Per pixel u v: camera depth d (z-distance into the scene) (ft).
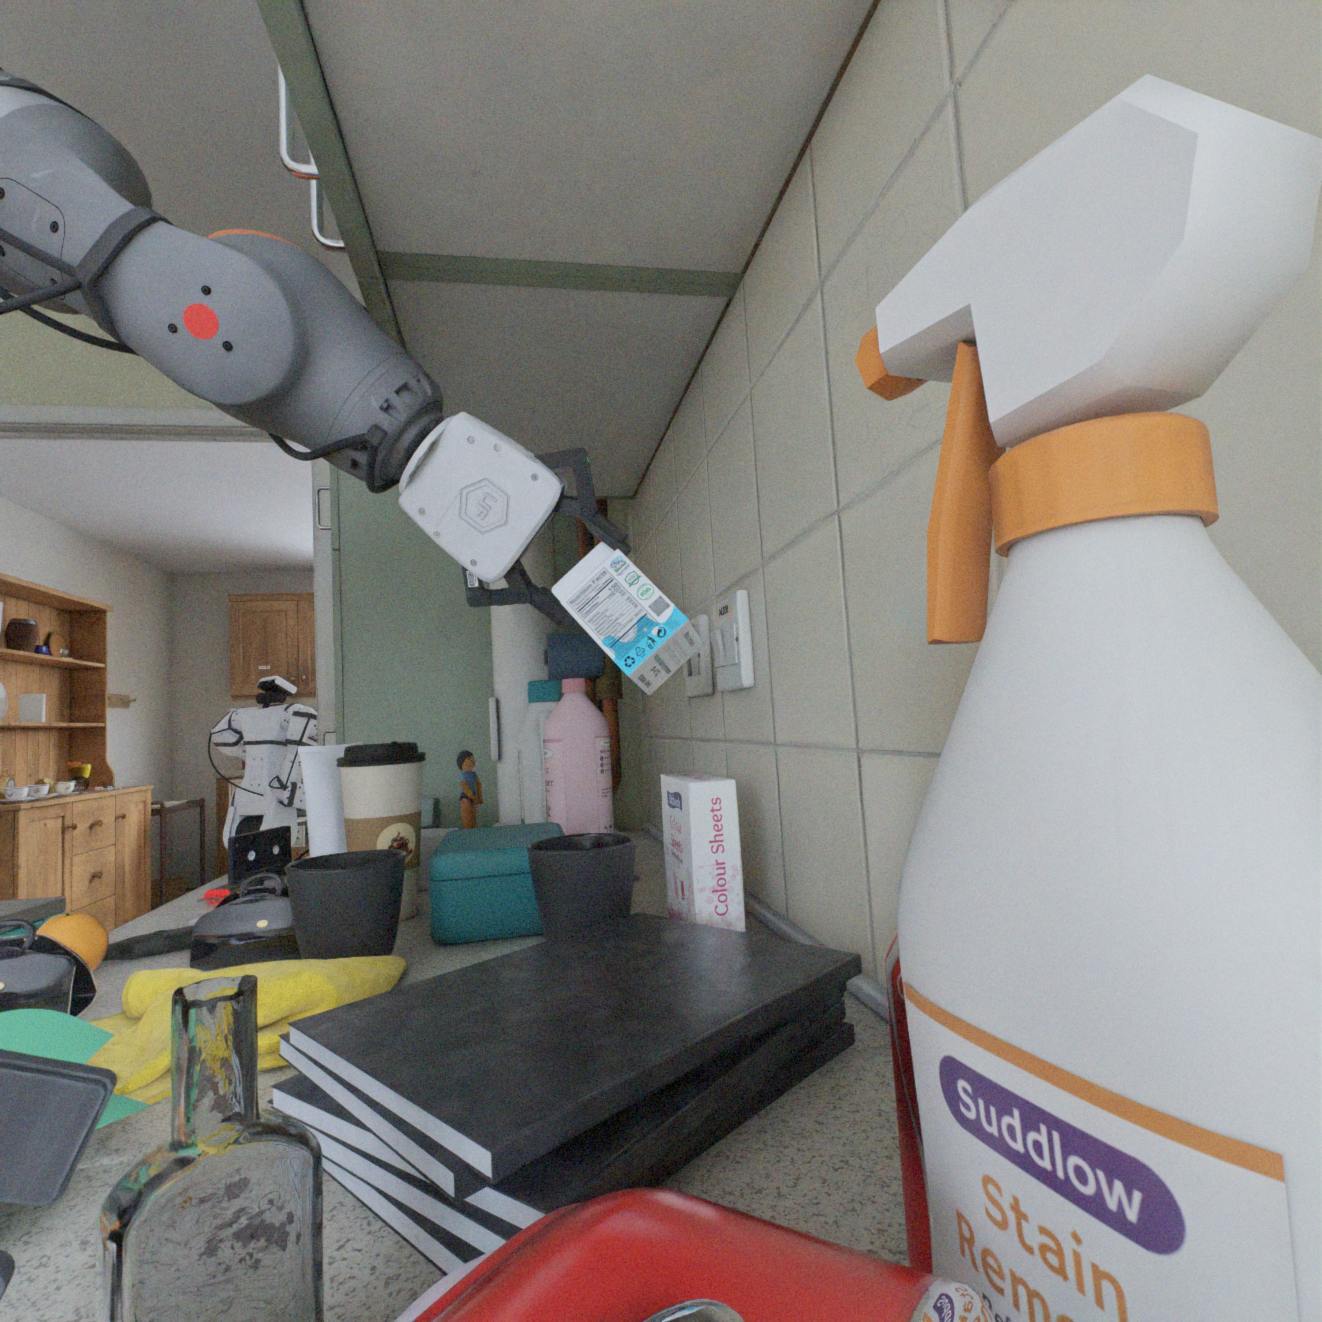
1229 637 0.340
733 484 2.244
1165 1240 0.307
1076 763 0.358
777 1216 0.854
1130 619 0.358
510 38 1.318
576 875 1.804
